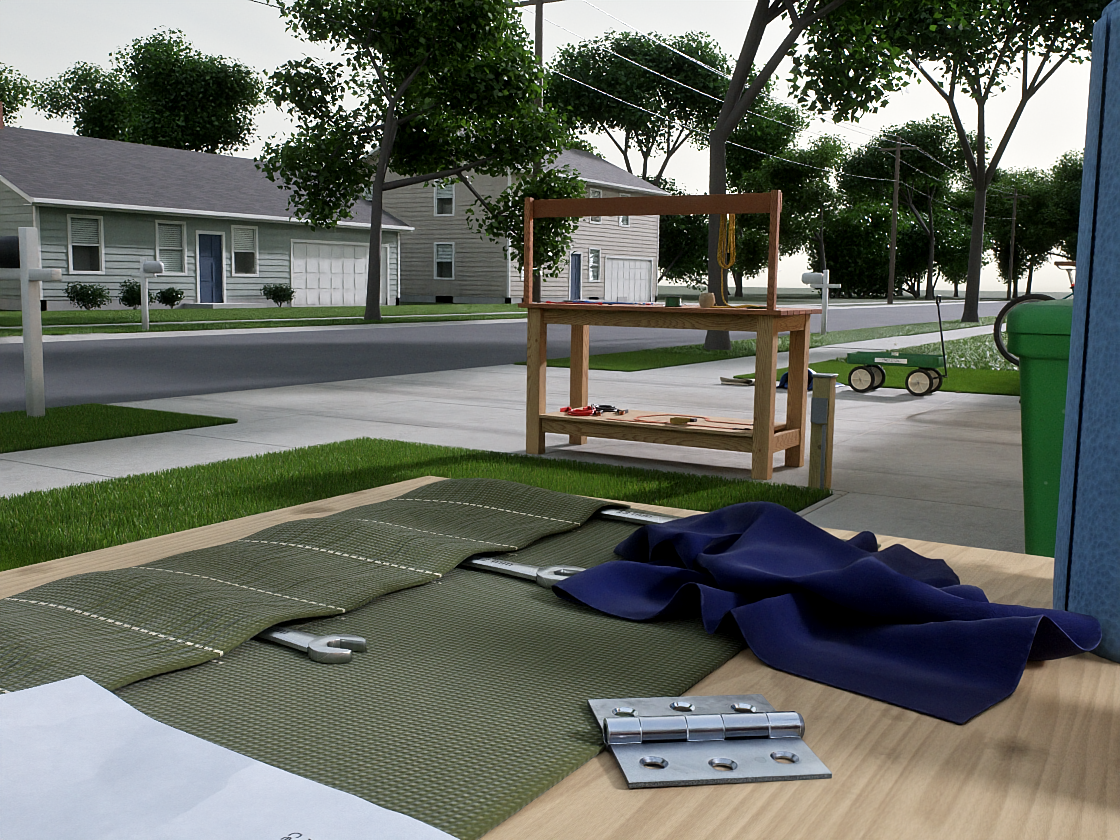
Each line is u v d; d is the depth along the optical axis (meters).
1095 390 0.452
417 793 0.318
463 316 29.547
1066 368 2.283
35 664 0.408
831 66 16.915
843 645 0.456
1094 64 0.458
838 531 0.674
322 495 5.045
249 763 0.336
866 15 16.739
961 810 0.317
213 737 0.356
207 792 0.317
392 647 0.446
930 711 0.387
